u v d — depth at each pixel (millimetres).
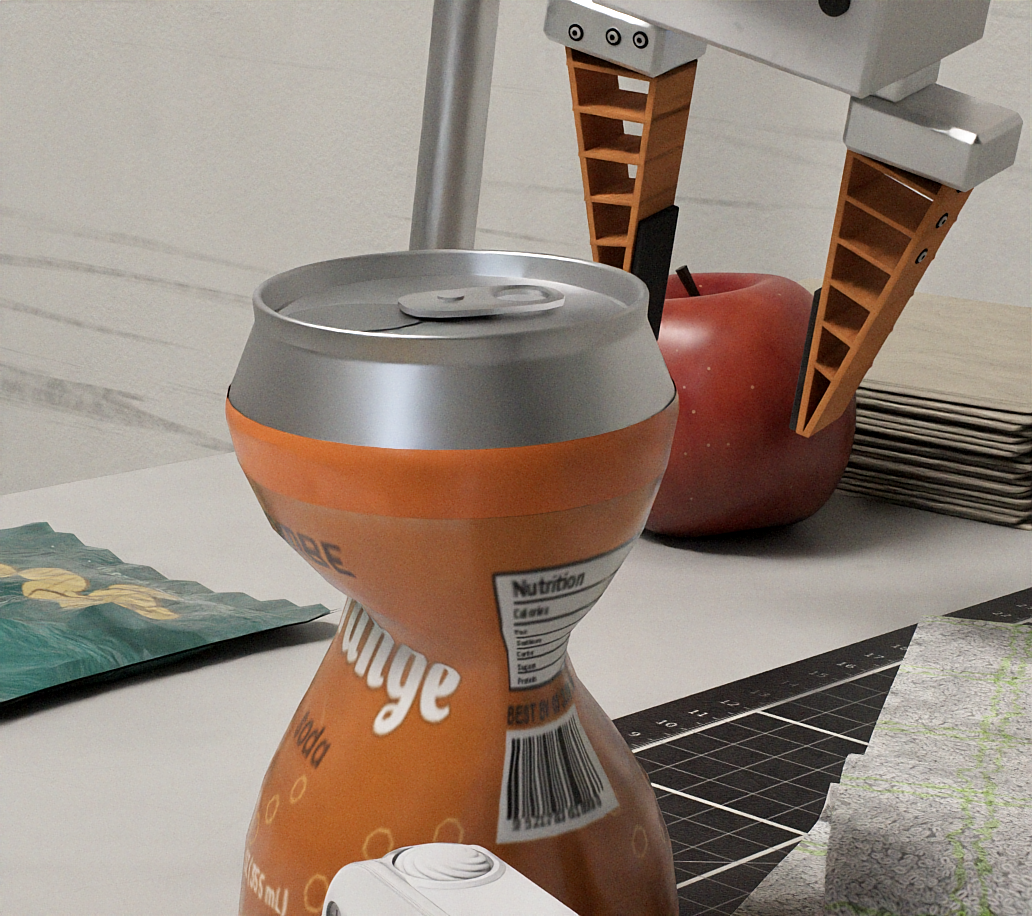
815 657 622
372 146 1177
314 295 424
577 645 632
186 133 1251
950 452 756
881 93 559
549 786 401
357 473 388
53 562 656
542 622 394
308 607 635
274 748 557
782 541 727
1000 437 746
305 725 428
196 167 1250
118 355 1302
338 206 1195
